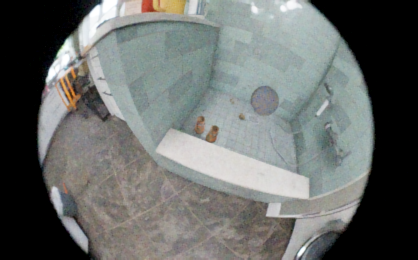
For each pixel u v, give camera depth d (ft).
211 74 2.529
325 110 1.187
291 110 2.323
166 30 0.572
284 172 1.343
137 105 0.764
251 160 1.418
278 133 2.284
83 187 1.462
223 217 1.975
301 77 1.533
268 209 2.053
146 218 1.701
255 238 1.604
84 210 1.027
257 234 1.672
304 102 1.930
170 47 0.770
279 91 2.125
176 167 1.797
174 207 2.000
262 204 2.174
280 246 1.280
